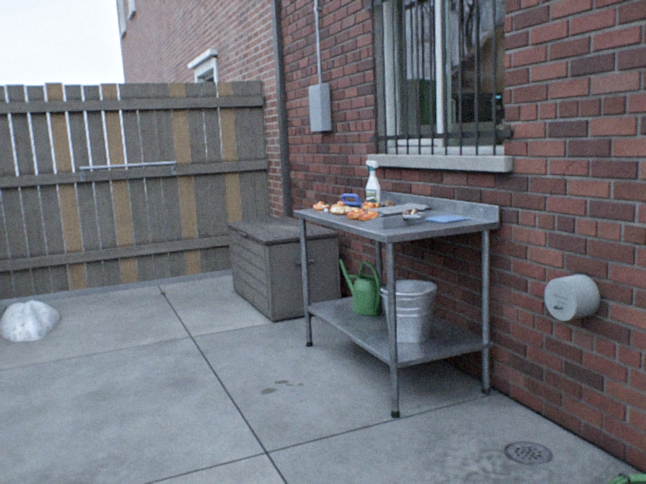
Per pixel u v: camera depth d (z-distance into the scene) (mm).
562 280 2275
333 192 4513
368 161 3594
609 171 2165
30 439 2669
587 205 2286
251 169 5685
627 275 2144
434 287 2963
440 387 2989
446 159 3019
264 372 3300
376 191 3563
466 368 3146
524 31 2486
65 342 3994
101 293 5297
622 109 2084
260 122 5693
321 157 4645
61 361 3637
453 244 3140
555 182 2414
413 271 3554
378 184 3577
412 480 2202
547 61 2391
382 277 3807
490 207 2773
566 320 2445
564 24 2280
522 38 2494
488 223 2715
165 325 4257
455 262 3131
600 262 2249
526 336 2682
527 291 2649
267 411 2823
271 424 2692
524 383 2731
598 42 2147
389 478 2222
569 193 2354
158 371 3395
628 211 2111
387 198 3681
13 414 2933
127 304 4880
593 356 2334
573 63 2260
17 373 3477
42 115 4964
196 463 2396
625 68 2055
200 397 3018
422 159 3225
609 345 2254
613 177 2152
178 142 5423
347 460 2360
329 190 4570
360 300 3372
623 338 2191
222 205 5663
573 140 2307
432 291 2848
